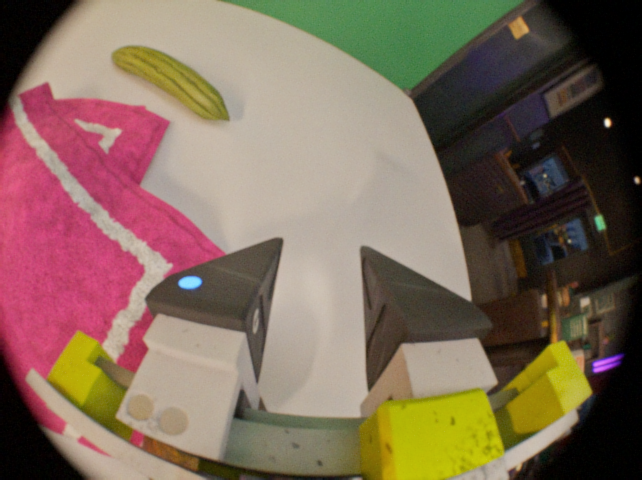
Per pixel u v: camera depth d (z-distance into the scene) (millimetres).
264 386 150
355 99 369
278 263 94
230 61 247
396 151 371
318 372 175
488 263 2842
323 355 183
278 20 370
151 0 210
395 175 339
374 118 377
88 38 134
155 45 192
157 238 124
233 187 193
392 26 374
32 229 59
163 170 164
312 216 227
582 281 2335
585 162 2346
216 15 275
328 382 176
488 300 2484
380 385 52
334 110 318
